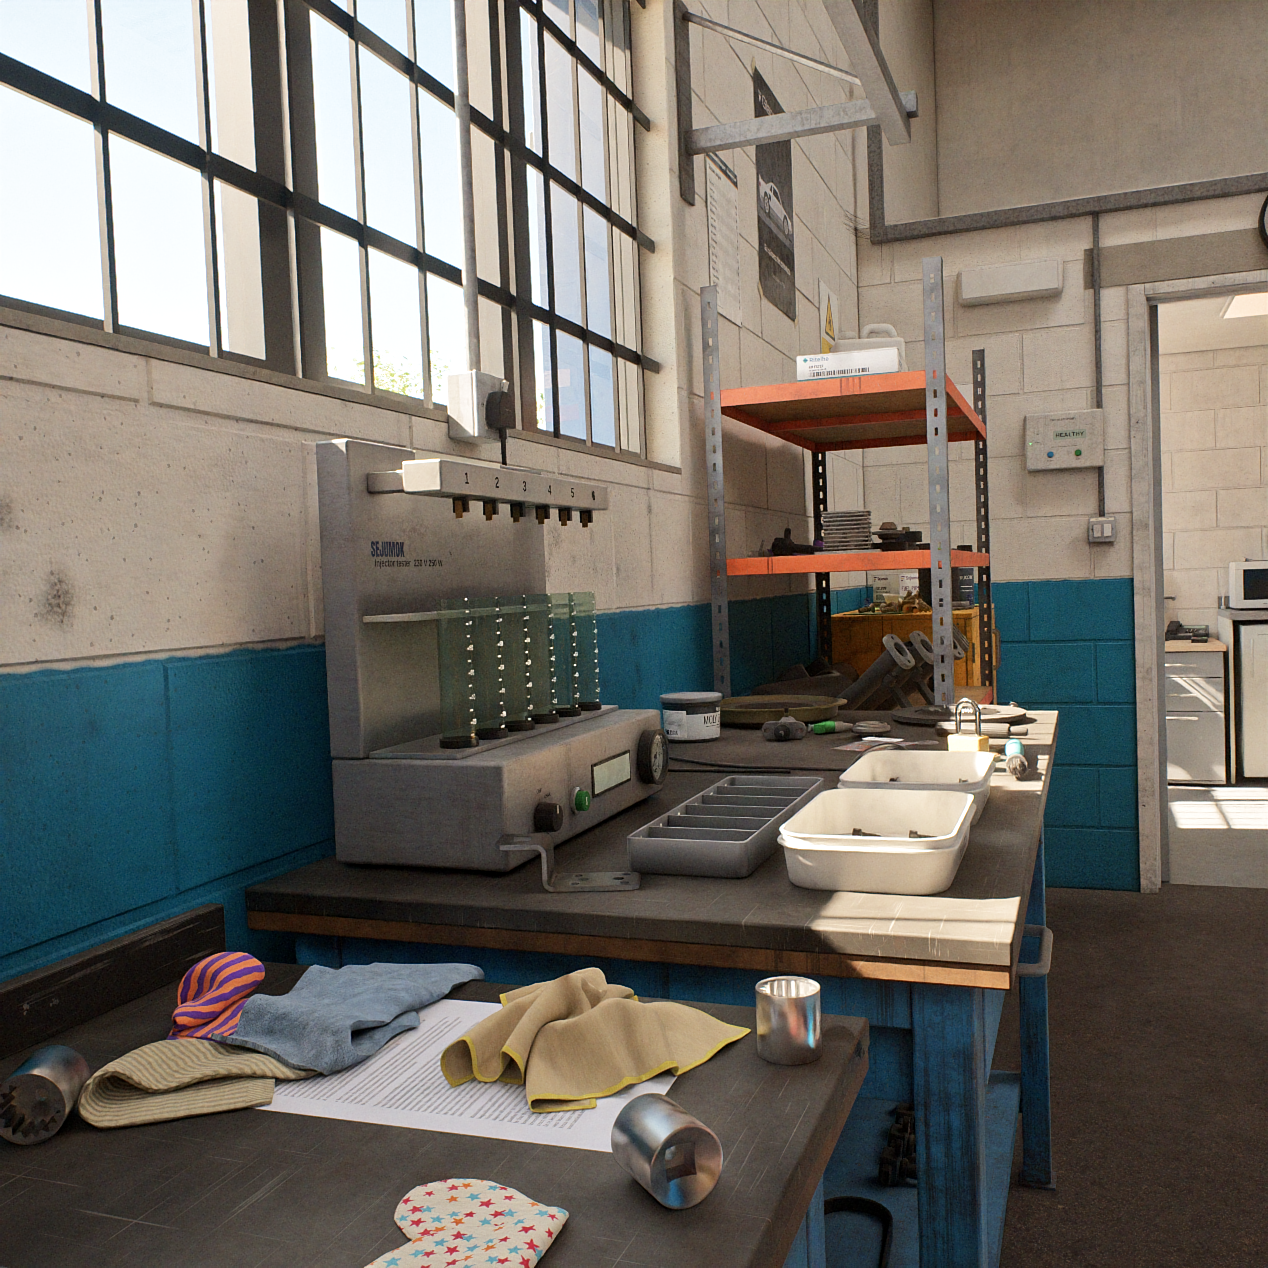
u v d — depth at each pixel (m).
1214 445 6.727
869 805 1.262
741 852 1.104
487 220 1.908
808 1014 0.806
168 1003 0.975
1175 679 6.218
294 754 1.271
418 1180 0.667
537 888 1.102
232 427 1.194
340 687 1.195
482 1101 0.766
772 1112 0.734
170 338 1.215
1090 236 4.229
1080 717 4.325
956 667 3.526
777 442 3.297
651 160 2.494
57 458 0.985
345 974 0.935
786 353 3.419
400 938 1.086
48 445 0.977
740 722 2.204
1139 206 4.138
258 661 1.219
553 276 1.994
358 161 1.466
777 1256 0.626
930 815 1.240
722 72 2.862
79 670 1.007
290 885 1.149
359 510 1.193
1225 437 6.705
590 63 2.189
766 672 3.132
